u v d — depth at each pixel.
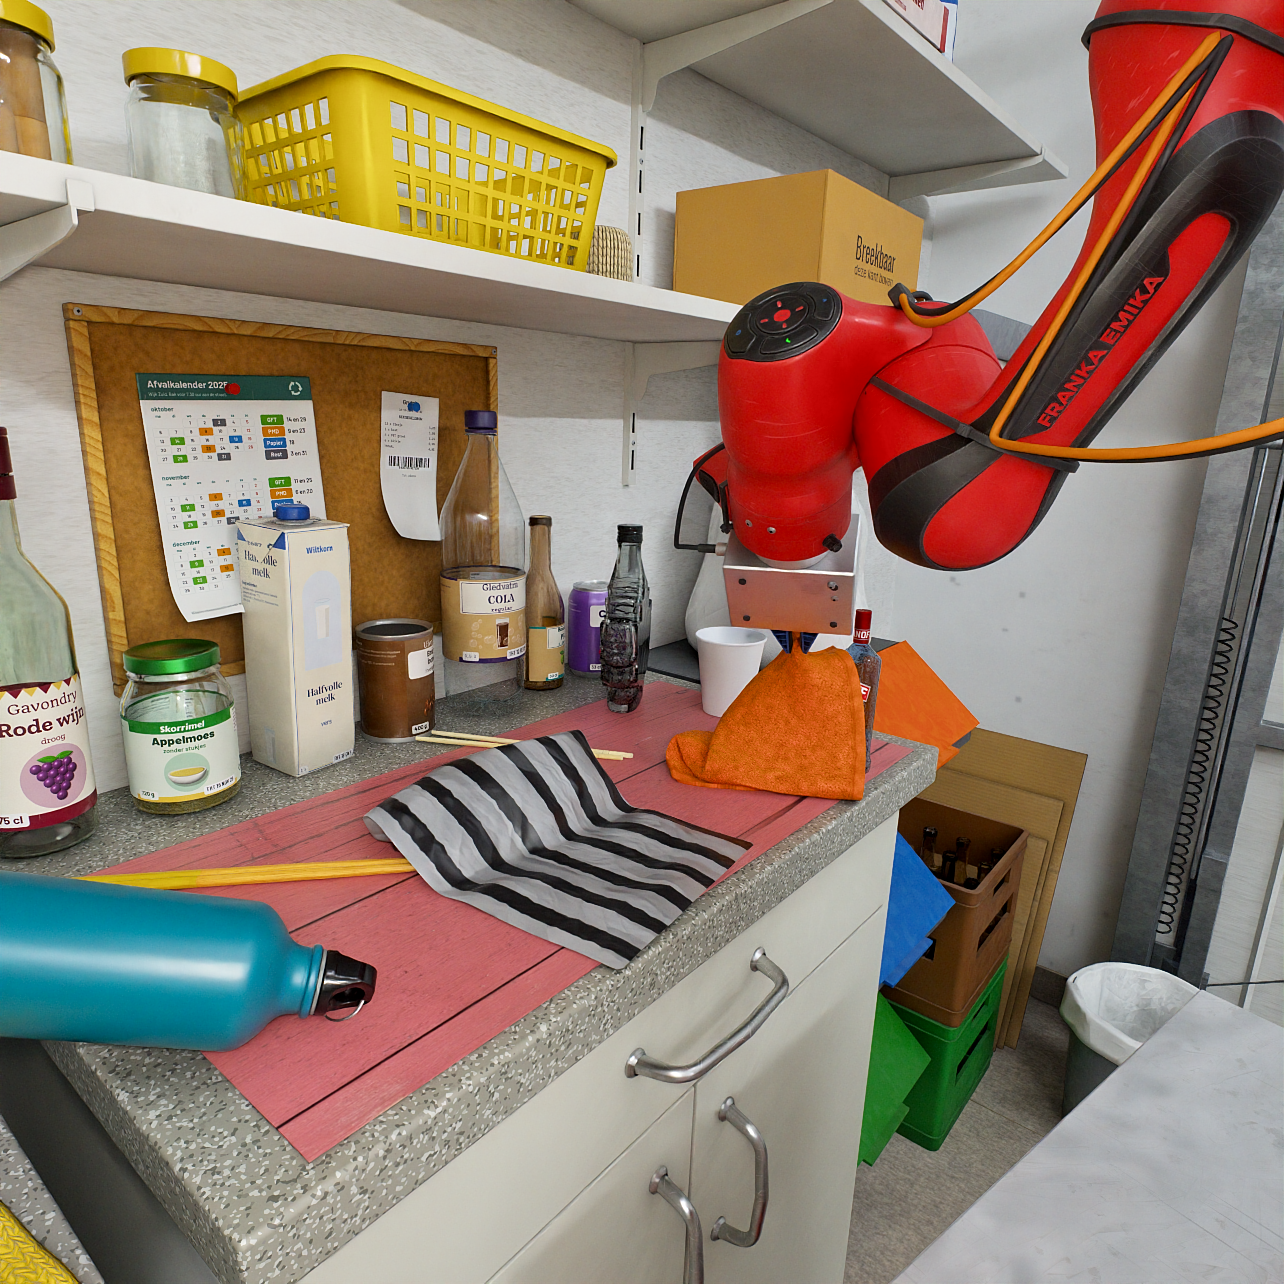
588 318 0.850
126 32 0.647
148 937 0.408
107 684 0.723
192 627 0.759
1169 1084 0.549
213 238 0.493
